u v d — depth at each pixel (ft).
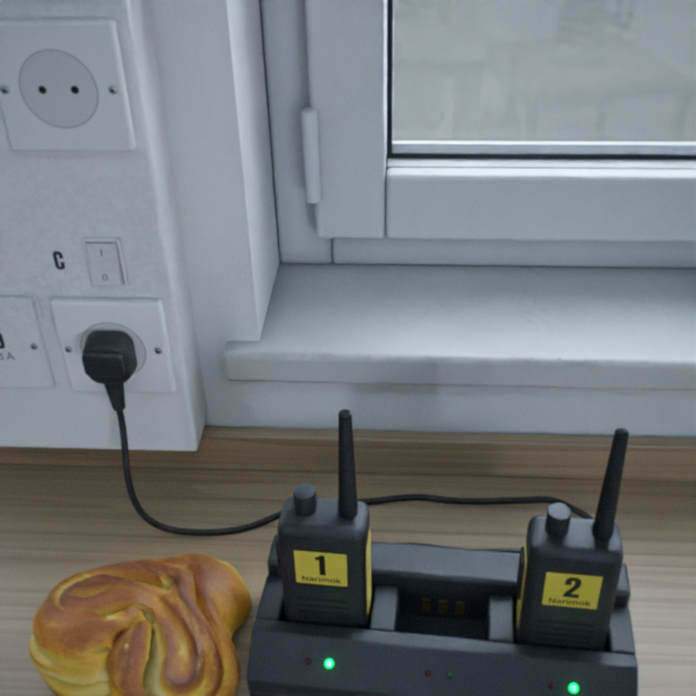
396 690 1.944
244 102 2.167
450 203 2.548
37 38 1.815
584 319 2.498
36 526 2.487
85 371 2.183
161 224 2.079
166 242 2.115
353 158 2.488
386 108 2.510
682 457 2.522
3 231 2.109
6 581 2.331
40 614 2.074
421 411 2.552
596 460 2.547
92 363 2.168
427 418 2.565
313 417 2.588
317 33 2.300
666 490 2.551
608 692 1.903
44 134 1.932
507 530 2.440
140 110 1.921
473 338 2.433
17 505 2.555
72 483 2.624
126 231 2.089
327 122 2.433
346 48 2.317
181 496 2.571
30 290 2.199
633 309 2.534
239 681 2.076
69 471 2.666
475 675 1.937
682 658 2.102
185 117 2.095
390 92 2.496
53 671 2.000
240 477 2.630
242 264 2.311
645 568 2.323
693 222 2.536
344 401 2.548
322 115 2.423
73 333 2.229
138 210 2.056
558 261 2.714
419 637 1.984
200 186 2.193
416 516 2.489
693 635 2.153
